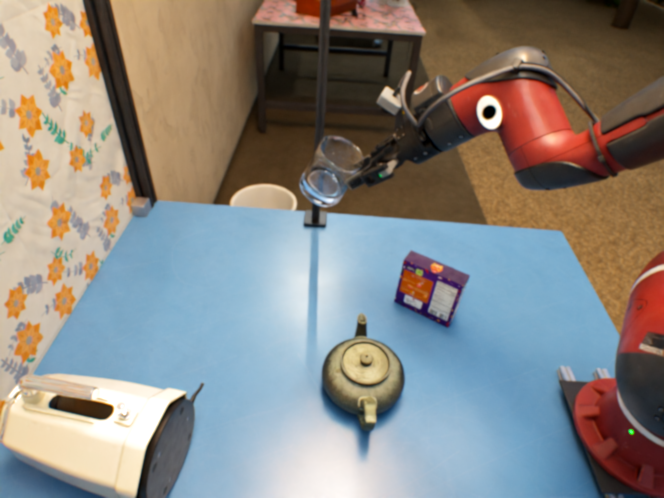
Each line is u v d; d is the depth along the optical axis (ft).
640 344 1.442
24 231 2.404
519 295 3.296
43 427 1.865
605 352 2.931
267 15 8.784
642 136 1.494
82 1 2.757
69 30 2.652
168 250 3.444
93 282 3.138
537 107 1.802
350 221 3.869
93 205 3.102
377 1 10.398
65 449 1.836
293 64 13.720
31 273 2.488
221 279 3.239
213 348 2.776
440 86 2.018
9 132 2.229
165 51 5.146
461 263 3.534
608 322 3.139
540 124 1.795
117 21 3.949
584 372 2.799
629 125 1.524
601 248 7.700
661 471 2.172
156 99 4.984
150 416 1.887
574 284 3.424
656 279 1.663
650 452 2.127
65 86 2.665
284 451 2.310
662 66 16.653
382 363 2.468
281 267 3.375
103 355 2.684
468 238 3.786
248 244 3.555
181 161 5.996
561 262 3.617
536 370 2.791
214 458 2.259
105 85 3.119
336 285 3.264
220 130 8.034
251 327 2.921
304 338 2.879
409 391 2.627
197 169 6.766
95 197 3.121
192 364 2.678
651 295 1.609
